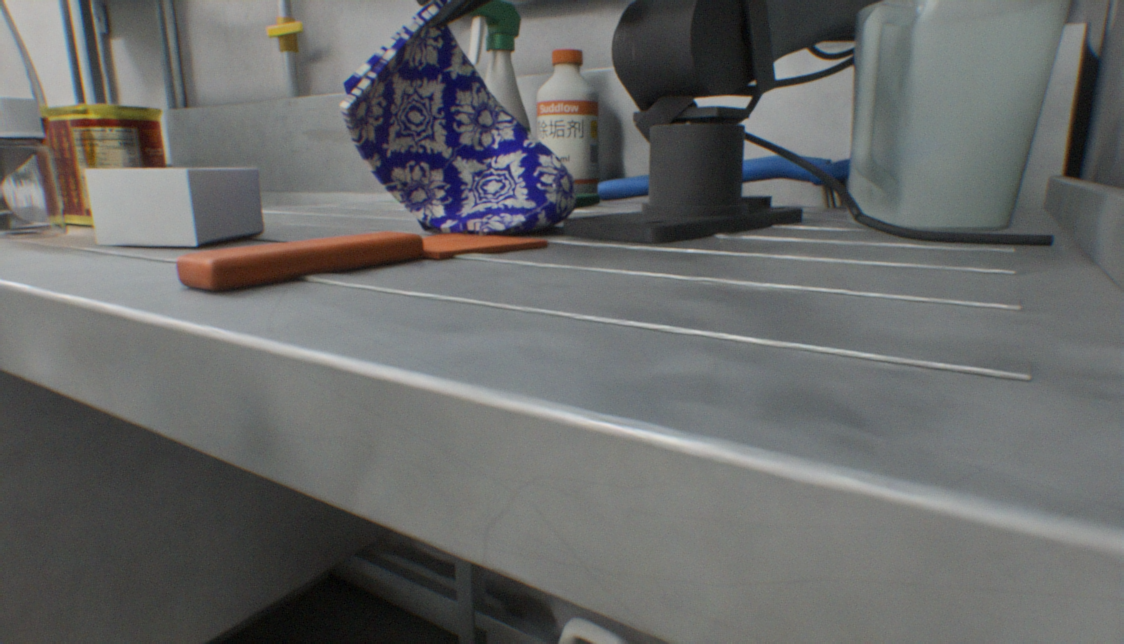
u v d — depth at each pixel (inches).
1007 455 3.79
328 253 10.12
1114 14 21.51
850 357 5.73
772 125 28.36
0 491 20.74
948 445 3.93
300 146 45.51
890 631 3.62
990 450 3.86
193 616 26.61
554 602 44.16
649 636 40.37
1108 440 3.99
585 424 4.49
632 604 4.56
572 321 7.11
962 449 3.87
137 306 8.02
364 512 6.03
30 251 13.43
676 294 8.56
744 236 14.99
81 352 8.75
